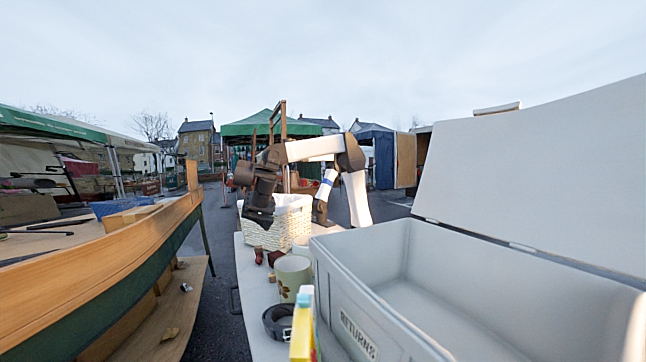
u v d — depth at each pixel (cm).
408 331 15.9
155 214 59.9
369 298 22.4
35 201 301.9
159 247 64.4
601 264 21.2
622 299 20.2
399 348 17.4
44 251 53.1
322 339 35.7
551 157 26.5
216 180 1411.6
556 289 23.2
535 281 24.7
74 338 35.4
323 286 39.2
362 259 49.8
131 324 74.3
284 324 40.1
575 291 22.1
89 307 36.8
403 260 56.8
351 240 47.5
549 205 25.1
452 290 40.2
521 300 26.3
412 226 53.9
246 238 86.1
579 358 23.2
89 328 37.1
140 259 46.2
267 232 79.1
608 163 22.9
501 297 28.8
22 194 294.0
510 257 27.6
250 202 56.6
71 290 31.7
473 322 33.2
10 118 292.9
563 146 25.8
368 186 711.5
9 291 27.1
